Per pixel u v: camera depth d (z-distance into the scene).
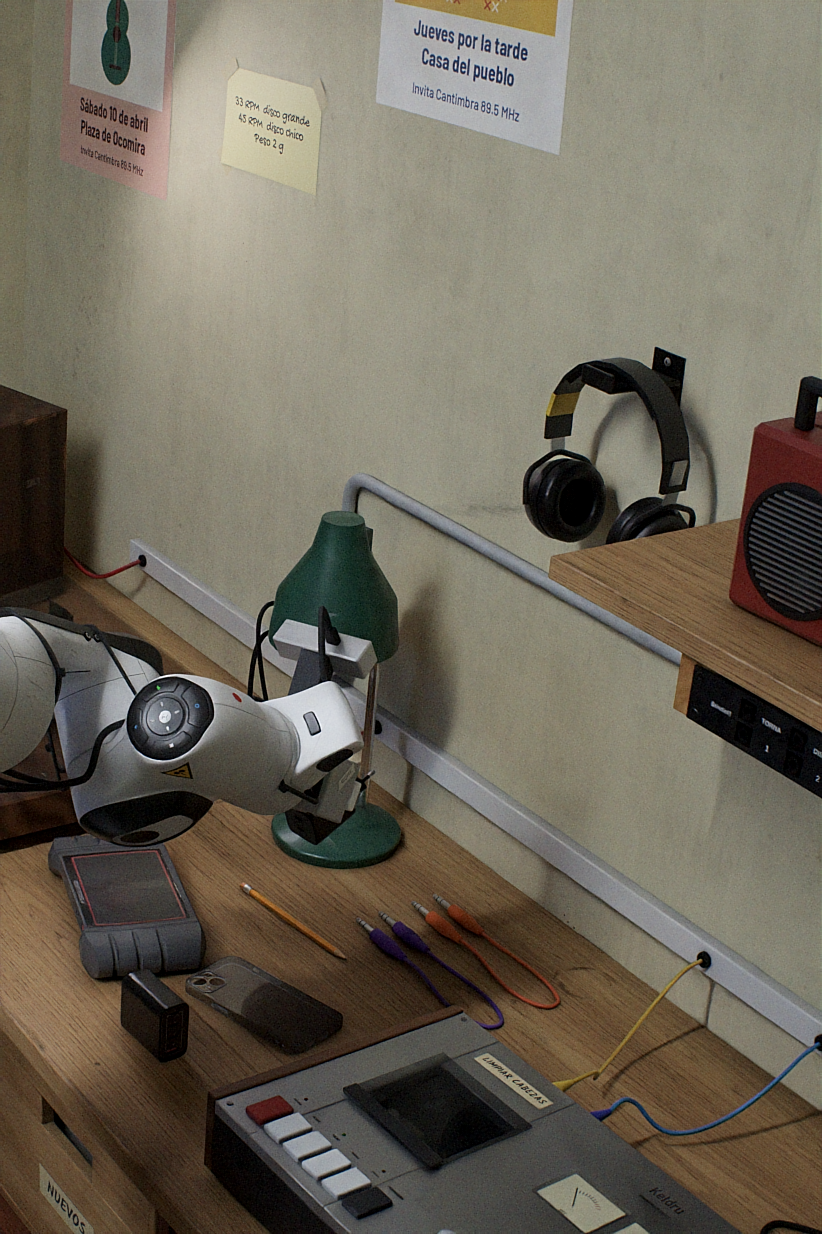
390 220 2.074
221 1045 1.795
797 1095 1.761
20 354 2.888
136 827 1.590
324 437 2.254
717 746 1.791
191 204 2.412
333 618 1.968
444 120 1.963
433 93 1.970
